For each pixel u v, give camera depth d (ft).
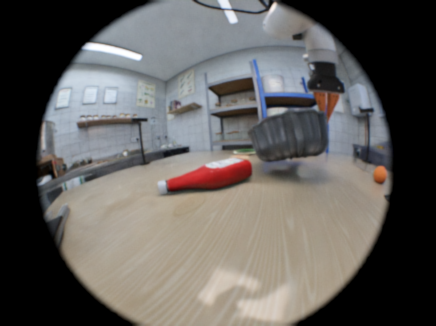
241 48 2.896
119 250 0.185
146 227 0.336
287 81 2.809
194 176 0.647
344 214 0.190
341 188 0.360
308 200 0.393
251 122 4.174
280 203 0.438
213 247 0.265
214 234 0.321
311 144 0.472
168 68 4.100
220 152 2.776
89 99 1.645
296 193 0.486
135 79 3.482
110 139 3.206
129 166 2.708
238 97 4.059
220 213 0.439
